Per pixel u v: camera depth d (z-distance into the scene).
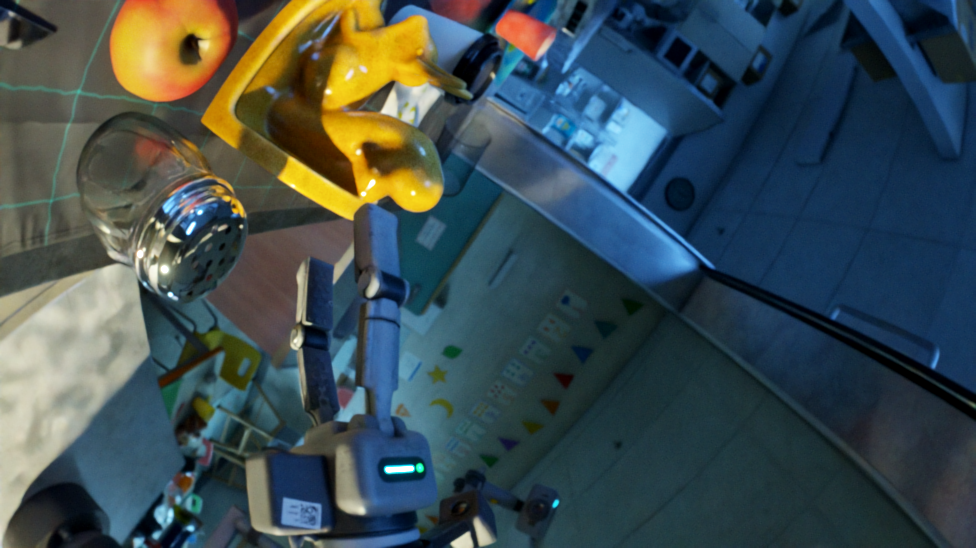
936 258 0.803
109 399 0.254
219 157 0.225
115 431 0.276
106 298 0.216
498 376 3.012
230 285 0.907
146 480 0.381
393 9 0.300
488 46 0.315
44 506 0.122
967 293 0.597
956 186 0.737
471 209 2.053
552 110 5.101
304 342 0.153
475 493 0.174
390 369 0.124
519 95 4.365
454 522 0.154
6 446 0.090
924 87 0.701
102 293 0.208
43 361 0.146
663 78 2.300
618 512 1.859
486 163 0.950
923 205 0.937
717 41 2.590
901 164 1.132
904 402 0.275
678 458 1.755
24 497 0.101
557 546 2.076
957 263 0.680
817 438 1.053
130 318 0.260
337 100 0.230
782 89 2.734
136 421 0.321
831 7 2.161
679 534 1.374
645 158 5.164
